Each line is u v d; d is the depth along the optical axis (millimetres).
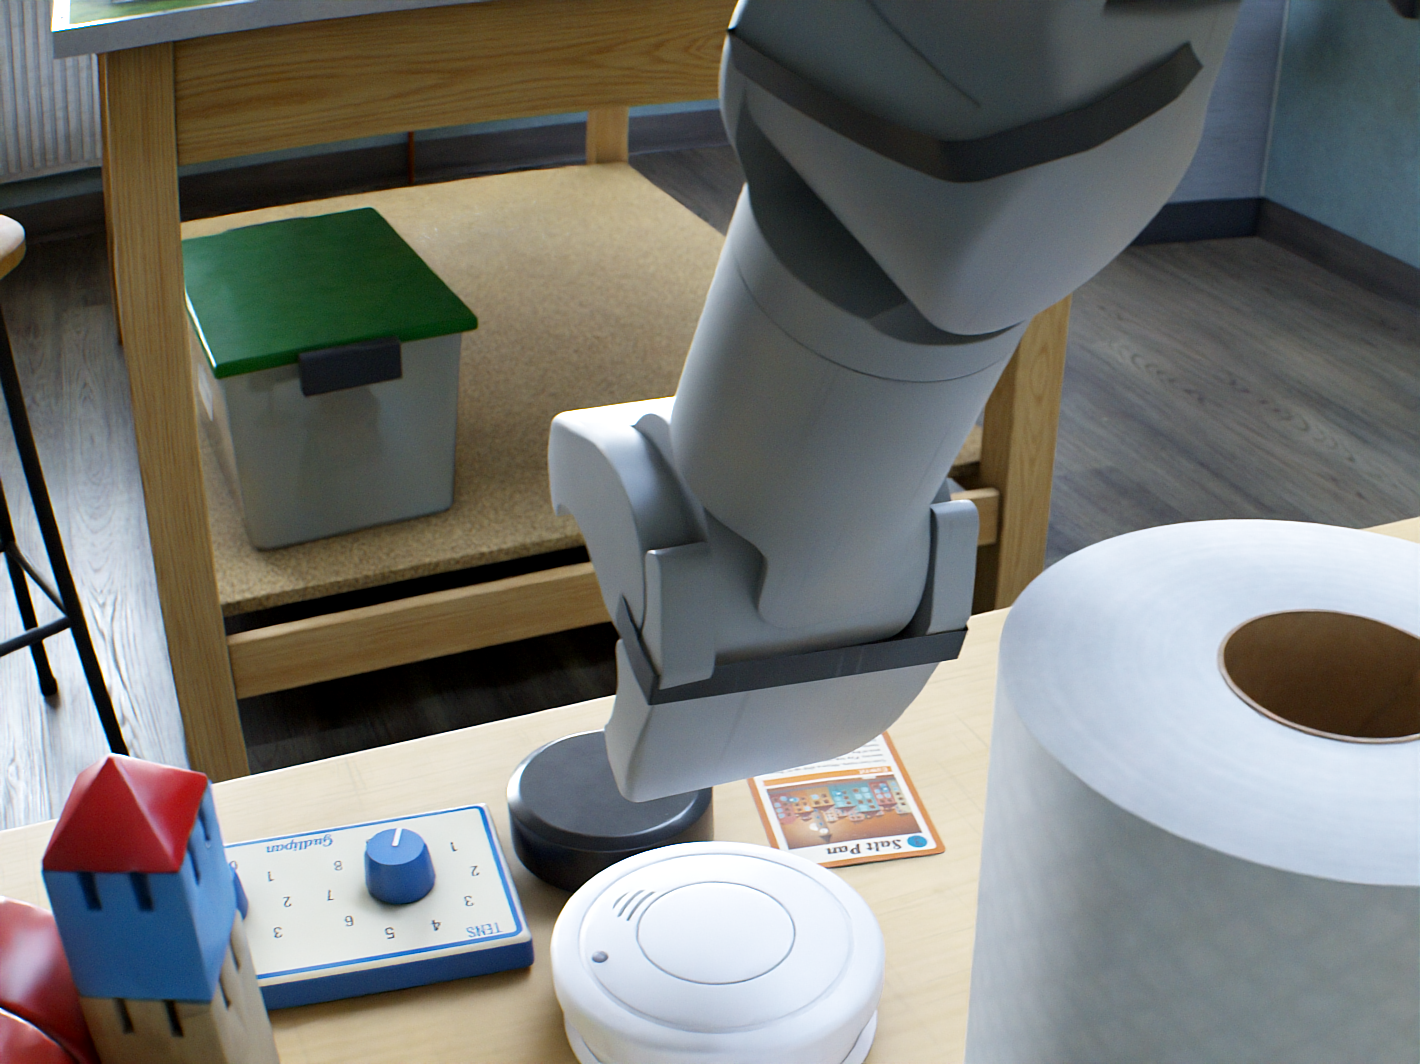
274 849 556
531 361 2377
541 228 2933
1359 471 2880
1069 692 294
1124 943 276
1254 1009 269
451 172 4027
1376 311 3661
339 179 3865
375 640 1774
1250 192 3998
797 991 506
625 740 425
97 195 3501
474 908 546
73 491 2374
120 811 304
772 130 305
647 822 581
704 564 381
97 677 1669
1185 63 281
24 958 324
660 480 395
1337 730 339
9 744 1784
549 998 535
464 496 1986
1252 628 322
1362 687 333
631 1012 491
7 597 2076
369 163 3893
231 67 1406
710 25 1672
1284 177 3958
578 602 1902
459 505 1964
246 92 1426
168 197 1418
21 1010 313
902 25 277
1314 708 338
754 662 402
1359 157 3728
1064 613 318
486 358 2374
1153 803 267
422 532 1896
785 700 427
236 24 1337
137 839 303
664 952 512
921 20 274
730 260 335
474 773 639
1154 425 2964
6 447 2489
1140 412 3009
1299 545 352
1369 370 3325
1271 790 273
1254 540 352
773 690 419
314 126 1484
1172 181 316
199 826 322
